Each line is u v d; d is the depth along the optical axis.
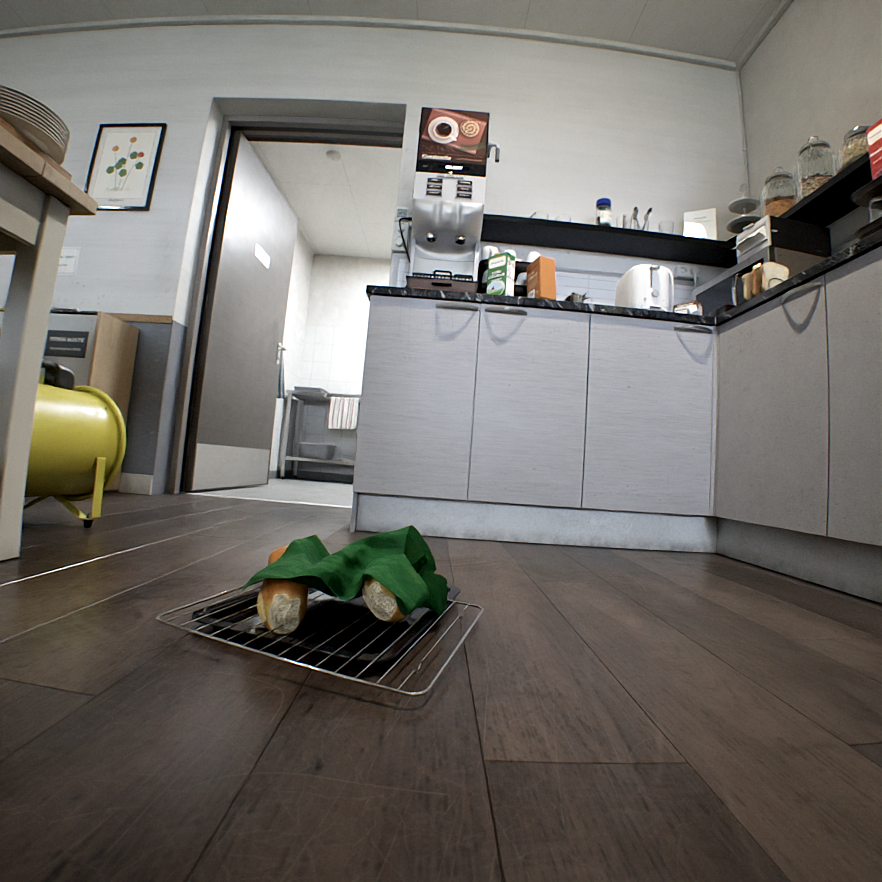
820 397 1.144
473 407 1.634
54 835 0.249
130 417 2.184
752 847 0.283
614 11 2.179
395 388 1.615
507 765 0.380
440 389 1.617
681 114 2.367
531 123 2.342
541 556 1.397
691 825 0.309
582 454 1.608
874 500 0.957
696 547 1.647
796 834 0.292
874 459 0.966
